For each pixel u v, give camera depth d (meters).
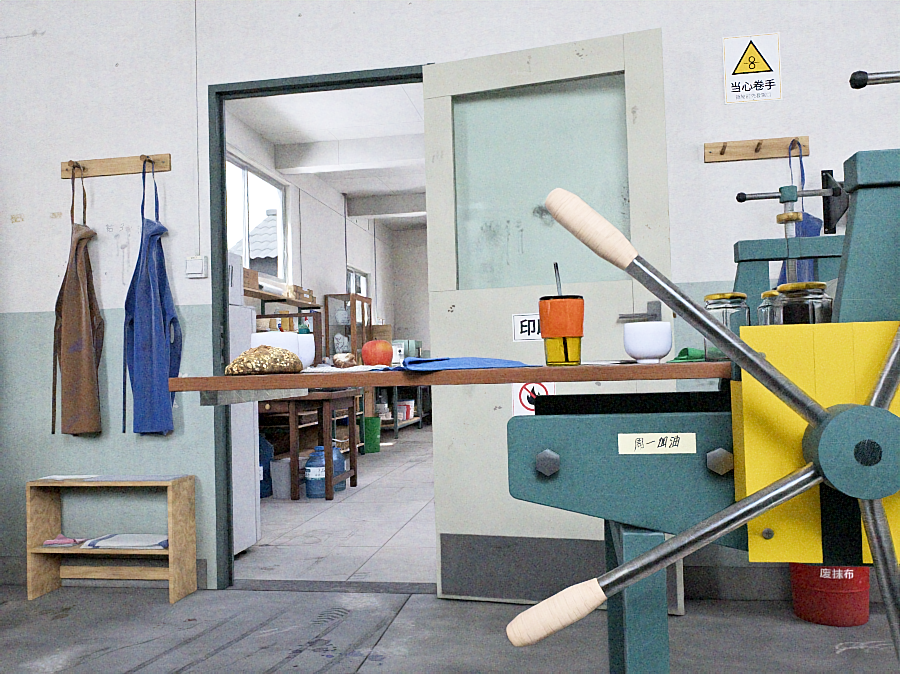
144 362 3.011
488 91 2.843
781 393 0.762
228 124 6.524
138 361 2.992
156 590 3.074
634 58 2.660
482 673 2.151
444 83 2.880
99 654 2.380
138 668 2.257
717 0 2.810
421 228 12.238
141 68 3.184
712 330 0.774
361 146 7.380
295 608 2.790
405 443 8.845
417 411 10.883
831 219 2.689
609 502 0.925
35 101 3.261
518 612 2.674
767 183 2.763
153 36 3.179
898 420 0.726
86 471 3.174
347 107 6.505
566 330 1.057
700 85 2.811
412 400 10.690
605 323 2.671
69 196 3.222
